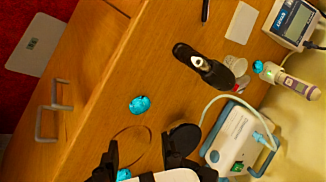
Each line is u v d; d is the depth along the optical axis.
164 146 0.216
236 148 0.462
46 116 0.558
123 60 0.316
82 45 0.546
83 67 0.471
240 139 0.461
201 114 0.482
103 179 0.172
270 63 0.560
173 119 0.431
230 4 0.408
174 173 0.172
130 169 0.410
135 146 0.395
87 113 0.316
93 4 0.623
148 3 0.306
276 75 0.539
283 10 0.473
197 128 0.394
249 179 0.607
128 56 0.318
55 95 0.424
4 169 0.730
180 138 0.375
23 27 0.864
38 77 0.945
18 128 0.818
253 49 0.511
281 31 0.488
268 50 0.555
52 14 0.908
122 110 0.348
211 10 0.384
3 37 0.838
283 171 0.553
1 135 0.949
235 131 0.474
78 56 0.536
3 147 0.906
